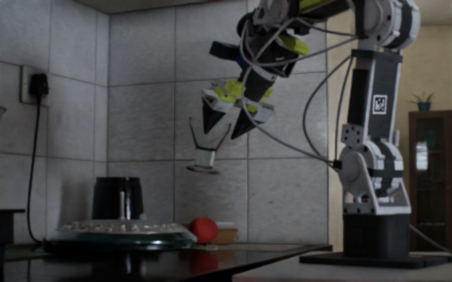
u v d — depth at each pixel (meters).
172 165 1.854
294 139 1.725
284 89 1.744
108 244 1.061
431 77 7.485
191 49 1.854
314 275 0.935
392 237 1.054
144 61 1.909
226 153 1.795
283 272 0.978
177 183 1.845
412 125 7.164
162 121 1.874
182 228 1.163
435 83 7.463
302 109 1.722
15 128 1.603
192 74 1.848
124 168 1.912
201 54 1.841
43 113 1.698
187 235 1.145
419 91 7.530
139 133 1.900
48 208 1.705
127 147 1.913
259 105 1.370
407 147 7.547
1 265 0.989
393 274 0.927
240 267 1.162
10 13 1.590
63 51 1.775
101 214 1.661
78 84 1.832
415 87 7.550
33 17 1.667
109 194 1.662
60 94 1.761
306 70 1.724
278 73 1.331
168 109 1.870
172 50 1.876
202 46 1.841
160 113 1.878
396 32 1.057
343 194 1.114
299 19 1.222
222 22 1.823
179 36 1.871
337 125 1.128
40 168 1.682
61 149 1.760
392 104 1.117
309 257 1.106
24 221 1.621
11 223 1.004
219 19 1.827
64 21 1.780
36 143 1.626
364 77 1.087
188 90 1.849
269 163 1.747
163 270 1.075
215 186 1.801
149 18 1.912
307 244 1.672
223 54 1.333
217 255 1.362
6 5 1.578
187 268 1.108
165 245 1.100
